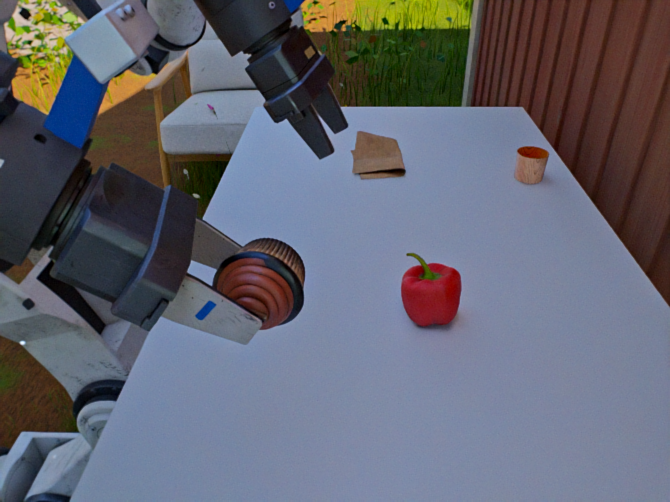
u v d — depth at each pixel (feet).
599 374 2.142
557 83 4.909
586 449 1.860
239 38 1.804
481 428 1.937
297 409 2.018
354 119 4.511
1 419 5.173
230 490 1.751
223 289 1.223
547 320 2.410
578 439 1.894
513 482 1.761
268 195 3.420
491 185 3.494
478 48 8.225
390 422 1.964
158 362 2.228
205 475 1.797
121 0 0.965
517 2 6.276
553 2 5.058
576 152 4.367
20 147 0.957
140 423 1.975
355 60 12.262
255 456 1.854
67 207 1.031
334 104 2.108
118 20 0.864
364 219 3.159
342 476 1.787
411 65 12.323
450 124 4.389
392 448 1.874
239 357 2.246
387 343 2.303
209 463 1.834
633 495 1.719
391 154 3.872
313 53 1.991
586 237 2.969
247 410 2.018
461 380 2.126
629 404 2.018
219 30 1.827
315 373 2.166
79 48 0.846
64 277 1.038
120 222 1.031
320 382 2.127
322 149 1.984
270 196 3.409
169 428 1.955
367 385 2.111
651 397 2.044
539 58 5.379
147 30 1.002
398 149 3.902
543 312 2.456
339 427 1.949
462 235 3.002
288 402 2.046
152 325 1.040
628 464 1.810
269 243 1.291
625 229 3.580
